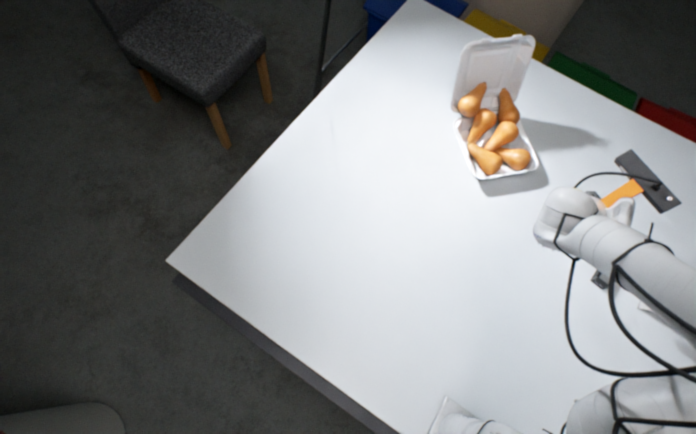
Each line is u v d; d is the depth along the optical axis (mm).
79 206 1751
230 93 2079
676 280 383
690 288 368
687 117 1655
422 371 926
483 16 1755
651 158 1251
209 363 1546
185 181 1850
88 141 1884
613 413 425
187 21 1625
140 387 1489
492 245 1075
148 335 1565
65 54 2074
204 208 1805
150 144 1911
